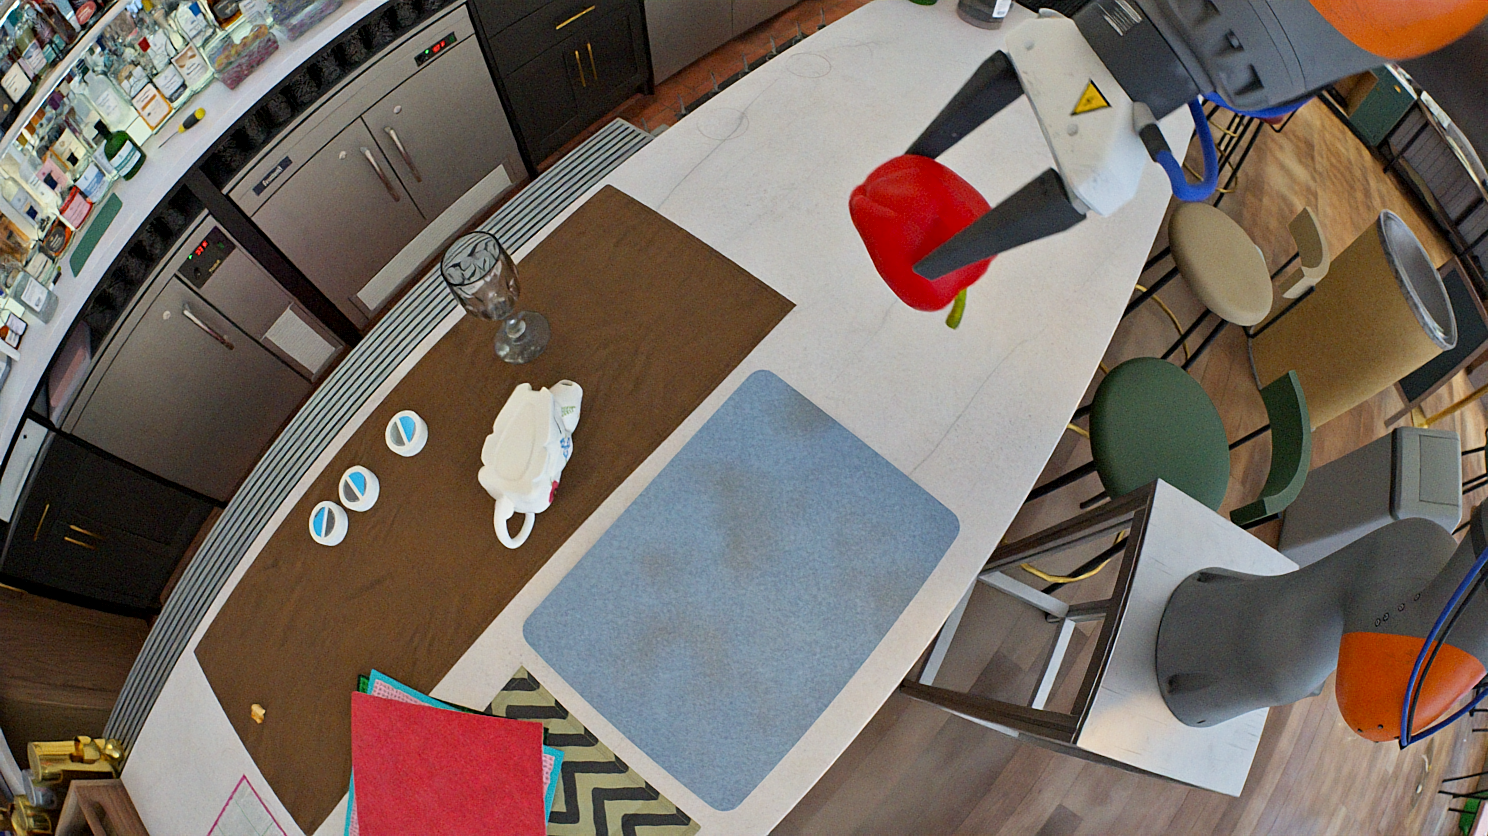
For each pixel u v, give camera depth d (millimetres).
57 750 288
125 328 938
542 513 571
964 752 1398
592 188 726
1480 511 177
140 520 1230
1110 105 178
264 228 1234
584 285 668
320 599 528
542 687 509
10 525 673
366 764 458
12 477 669
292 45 977
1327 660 390
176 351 1147
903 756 1401
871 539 561
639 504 573
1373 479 1137
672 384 622
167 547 1383
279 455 600
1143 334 1882
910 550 557
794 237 694
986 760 1385
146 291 961
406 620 527
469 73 1508
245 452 1590
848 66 827
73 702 714
